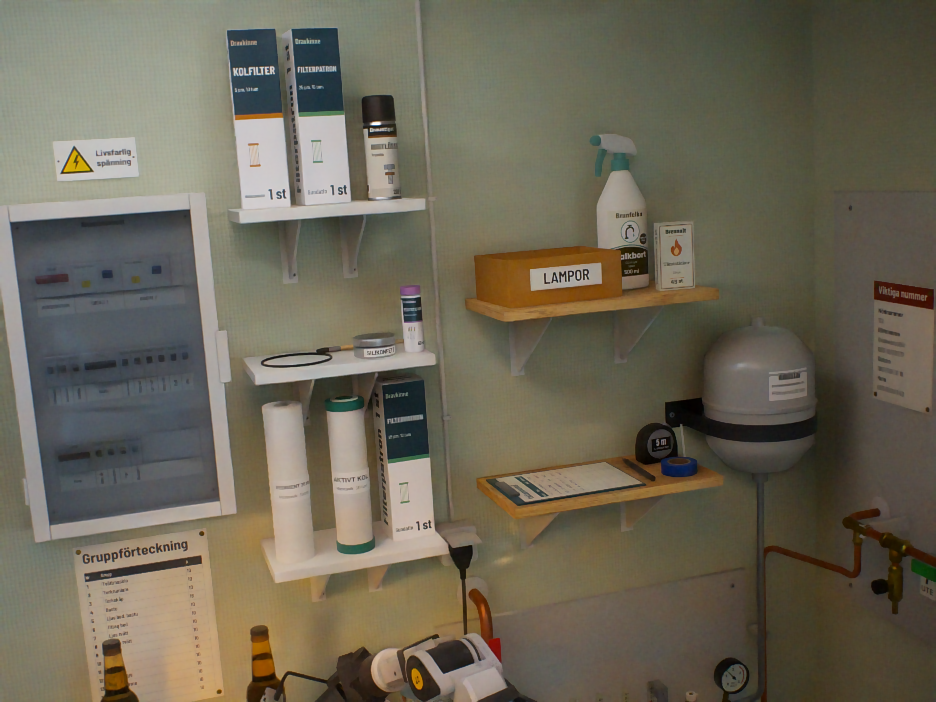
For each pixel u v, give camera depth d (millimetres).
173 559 1780
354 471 1701
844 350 1995
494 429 1926
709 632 2111
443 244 1849
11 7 1594
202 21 1679
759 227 2032
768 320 2067
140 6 1648
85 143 1649
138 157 1678
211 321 1650
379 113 1662
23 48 1607
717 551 2106
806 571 2178
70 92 1635
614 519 2026
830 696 2183
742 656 2143
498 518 1953
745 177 2008
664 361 2011
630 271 1845
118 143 1664
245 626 1838
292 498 1679
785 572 2162
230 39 1581
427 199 1822
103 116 1654
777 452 1867
